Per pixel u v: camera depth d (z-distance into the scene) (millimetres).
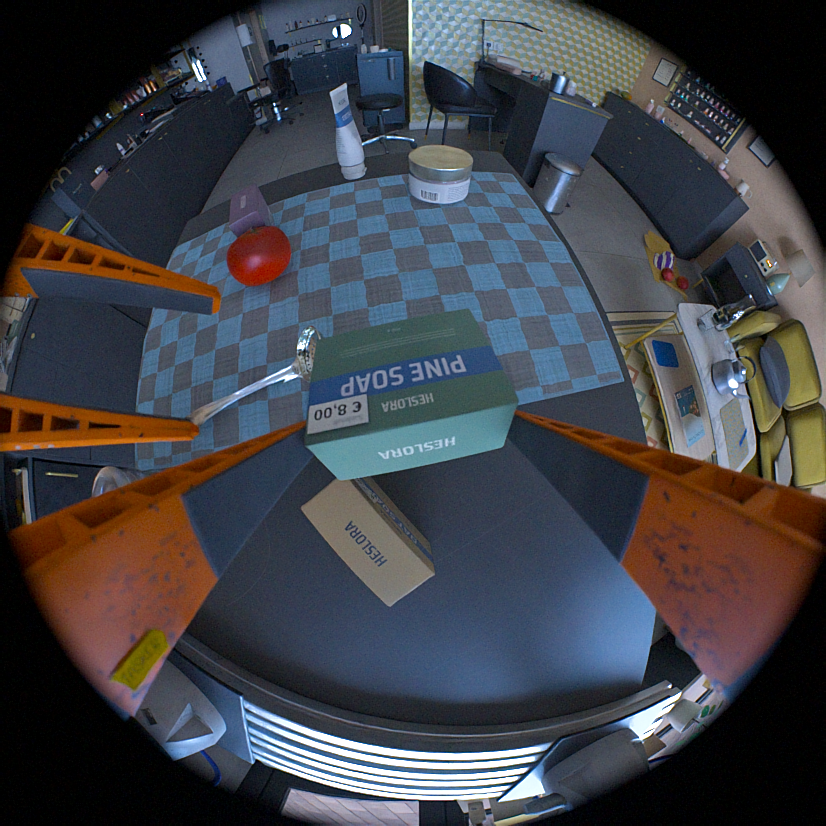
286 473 73
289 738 92
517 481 188
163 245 999
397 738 106
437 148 211
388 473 189
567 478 60
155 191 769
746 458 545
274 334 212
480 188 261
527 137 1005
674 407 875
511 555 175
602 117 685
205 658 123
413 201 251
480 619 162
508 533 179
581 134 854
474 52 784
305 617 160
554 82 563
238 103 1262
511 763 79
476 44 701
